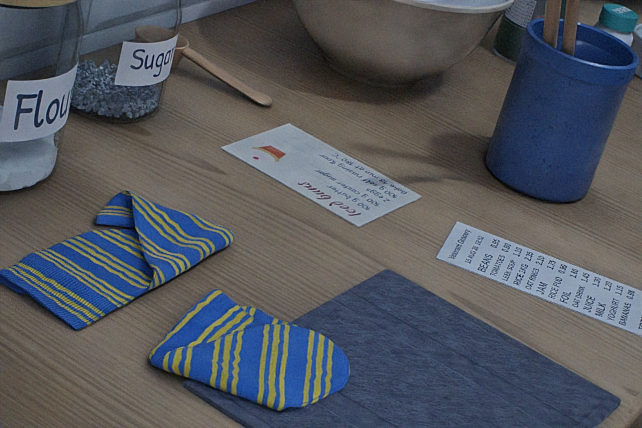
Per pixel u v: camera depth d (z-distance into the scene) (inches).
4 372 36.46
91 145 48.05
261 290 42.86
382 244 47.07
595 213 53.05
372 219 48.28
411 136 54.89
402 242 47.52
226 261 43.79
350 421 38.06
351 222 47.77
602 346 44.87
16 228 42.48
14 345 37.55
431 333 42.81
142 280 41.53
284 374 38.82
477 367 41.82
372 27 54.84
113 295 40.48
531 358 42.96
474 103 59.23
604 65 50.20
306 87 56.44
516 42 63.75
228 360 38.54
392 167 52.17
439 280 45.96
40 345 37.83
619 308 47.16
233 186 48.00
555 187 52.42
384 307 43.43
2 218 42.76
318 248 45.83
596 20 73.98
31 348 37.62
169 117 51.27
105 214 43.81
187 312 40.33
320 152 51.68
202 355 38.21
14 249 41.48
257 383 37.76
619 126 61.04
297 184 49.13
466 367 41.68
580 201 53.62
